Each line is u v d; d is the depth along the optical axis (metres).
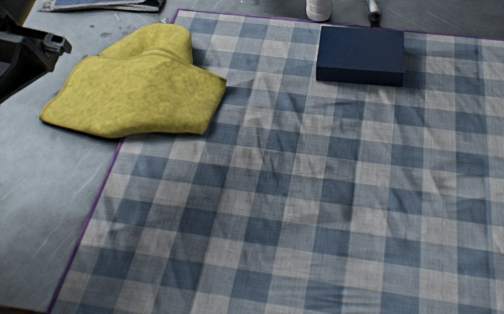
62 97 0.853
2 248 0.712
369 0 0.956
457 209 0.722
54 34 0.657
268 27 0.942
